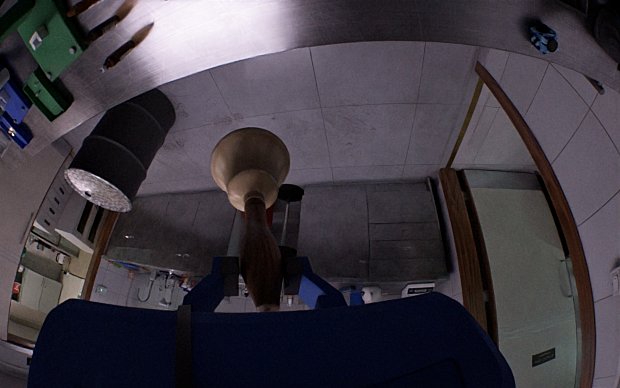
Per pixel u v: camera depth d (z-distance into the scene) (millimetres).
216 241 1944
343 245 1718
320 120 1472
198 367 61
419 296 108
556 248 1227
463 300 1284
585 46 134
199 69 304
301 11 229
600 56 124
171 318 75
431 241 1592
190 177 2151
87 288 1878
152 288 2461
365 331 86
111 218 2327
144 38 245
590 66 155
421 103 1256
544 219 1364
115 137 999
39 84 256
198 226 2064
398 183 1966
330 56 1074
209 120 1510
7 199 981
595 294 316
